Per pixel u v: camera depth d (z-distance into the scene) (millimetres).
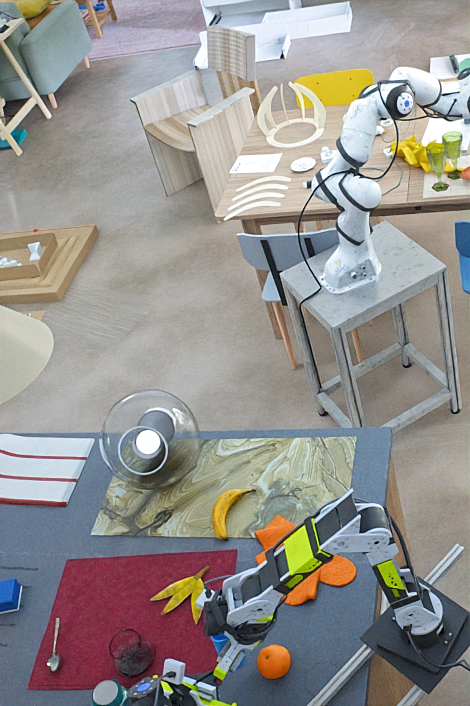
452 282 3967
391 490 2127
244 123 4604
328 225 4514
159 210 4936
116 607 1816
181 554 1904
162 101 4749
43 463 2196
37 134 6127
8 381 1337
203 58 6655
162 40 7228
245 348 3836
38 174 5596
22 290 4399
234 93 4843
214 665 1673
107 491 2089
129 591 1844
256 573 1433
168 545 1933
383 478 1991
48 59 6229
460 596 2691
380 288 2824
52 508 2075
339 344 2762
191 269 4401
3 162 5850
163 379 3759
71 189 5339
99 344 4032
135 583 1859
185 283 4311
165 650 1715
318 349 3750
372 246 2846
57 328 4189
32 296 4376
